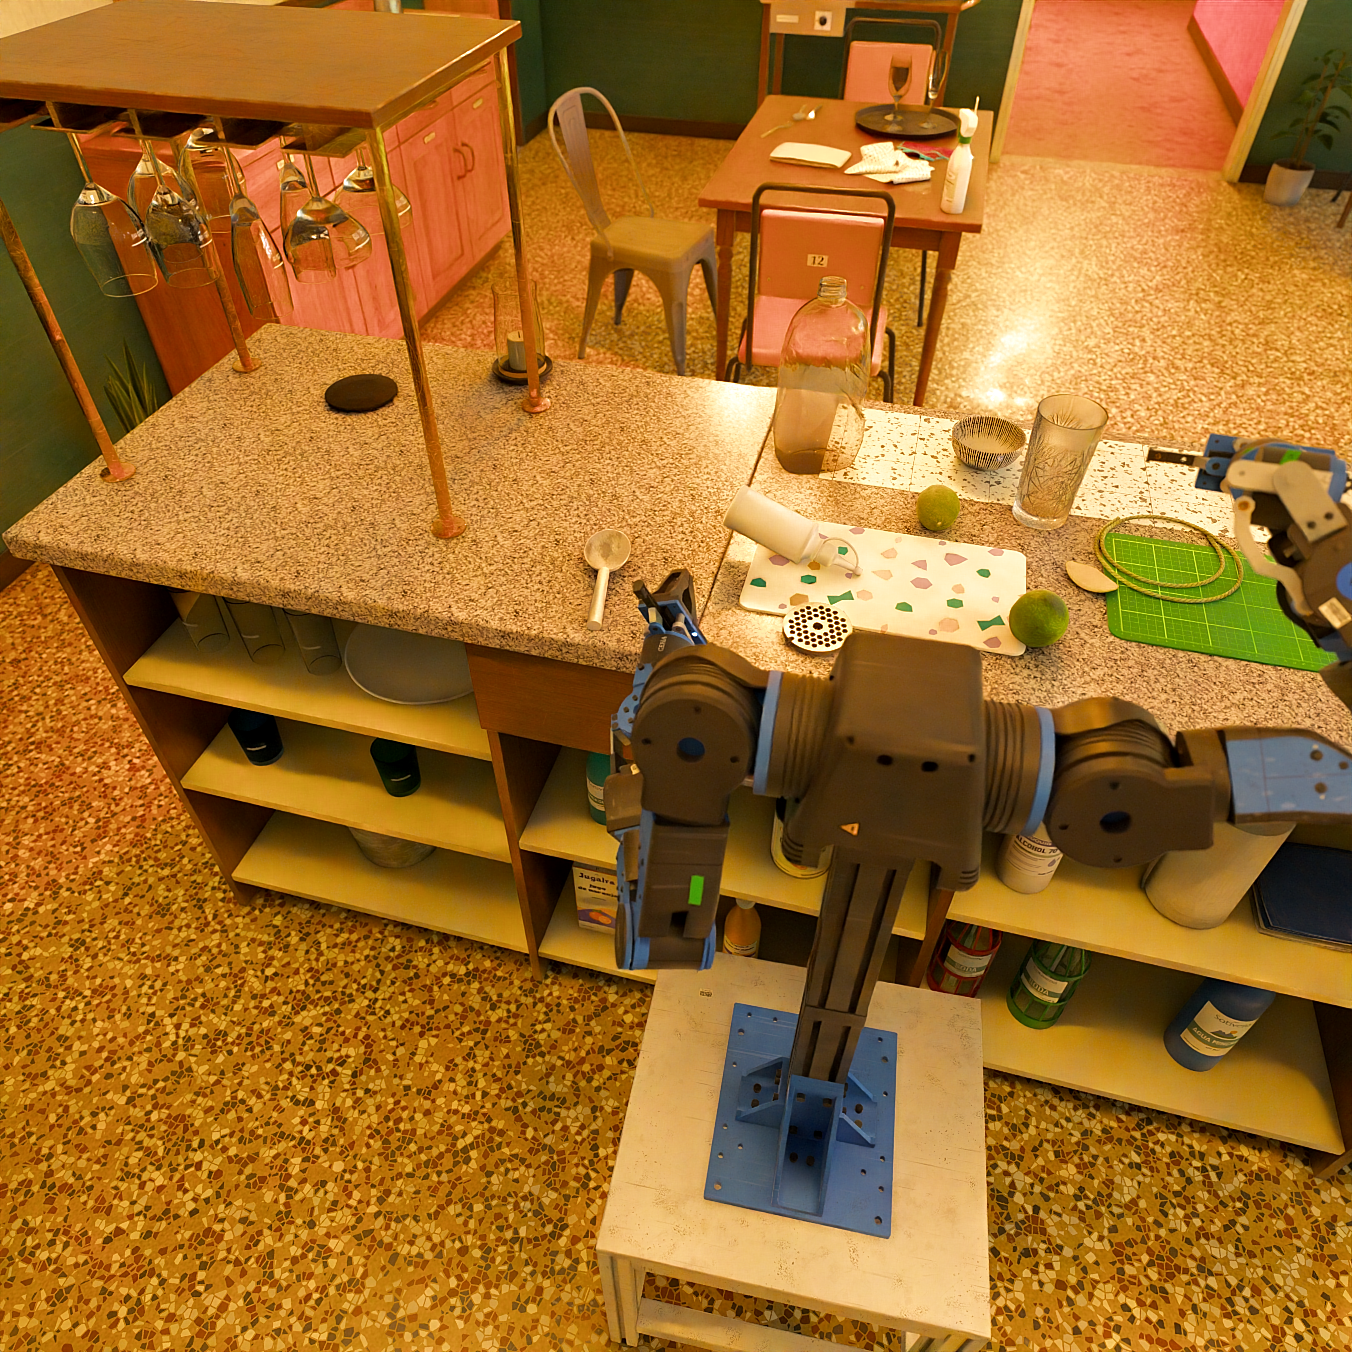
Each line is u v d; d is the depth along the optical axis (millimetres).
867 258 2449
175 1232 1567
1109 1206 1595
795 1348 1340
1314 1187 1616
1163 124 5812
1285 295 4100
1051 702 1094
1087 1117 1696
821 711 717
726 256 2953
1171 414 3402
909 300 4063
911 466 1436
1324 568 654
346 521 1339
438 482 1266
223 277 1549
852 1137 1190
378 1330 1472
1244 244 4495
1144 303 4044
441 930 1846
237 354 1688
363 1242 1557
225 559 1278
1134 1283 1517
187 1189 1613
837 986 952
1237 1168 1637
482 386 1608
